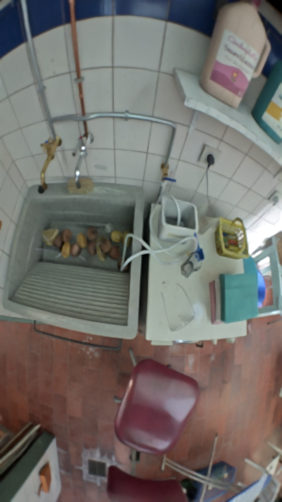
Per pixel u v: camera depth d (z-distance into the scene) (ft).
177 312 2.126
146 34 0.661
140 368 2.539
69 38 0.617
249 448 3.492
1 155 1.510
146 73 1.025
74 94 1.196
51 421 3.653
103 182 2.526
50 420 3.657
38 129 1.497
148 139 1.762
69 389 4.048
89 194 2.435
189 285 2.231
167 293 2.179
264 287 4.193
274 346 4.759
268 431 3.622
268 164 1.480
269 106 0.599
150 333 2.035
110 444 3.677
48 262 3.106
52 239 2.927
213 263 2.349
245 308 1.790
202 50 0.681
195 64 0.834
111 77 1.072
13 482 1.023
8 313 2.161
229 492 2.756
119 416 2.312
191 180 2.270
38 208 2.708
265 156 1.402
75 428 3.711
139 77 1.070
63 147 1.848
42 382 3.977
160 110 1.387
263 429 3.702
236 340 4.780
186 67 0.890
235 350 4.687
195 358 4.576
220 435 3.823
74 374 4.192
